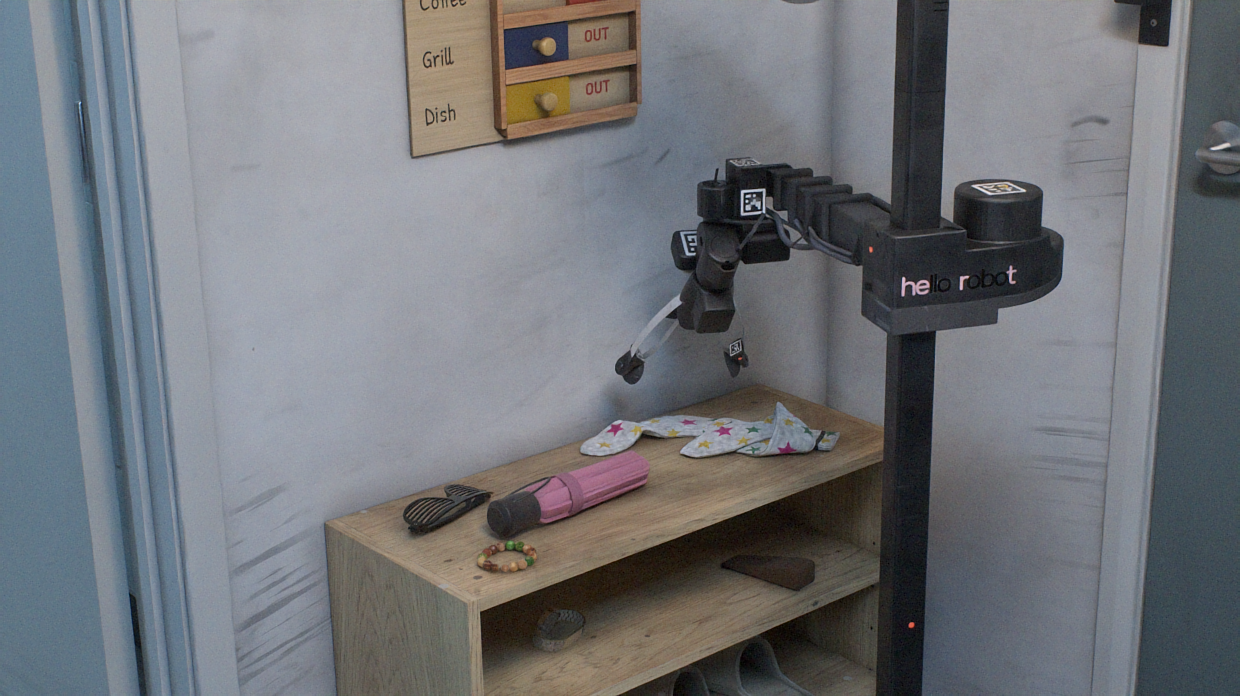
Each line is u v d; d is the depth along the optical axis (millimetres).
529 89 2241
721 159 2505
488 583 2050
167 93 1940
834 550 2537
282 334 2117
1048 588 2511
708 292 2196
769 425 2453
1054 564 2494
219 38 1979
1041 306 2414
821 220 2003
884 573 1871
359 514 2234
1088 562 2449
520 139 2274
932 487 2635
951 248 1737
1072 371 2399
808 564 2430
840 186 2053
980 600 2612
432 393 2278
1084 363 2382
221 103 1998
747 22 2476
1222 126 2148
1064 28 2291
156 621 2154
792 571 2413
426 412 2279
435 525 2175
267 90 2031
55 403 2139
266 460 2143
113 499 2166
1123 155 2267
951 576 2645
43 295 2096
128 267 2021
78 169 2042
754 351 2636
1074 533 2456
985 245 1757
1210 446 2266
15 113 2040
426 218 2210
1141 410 2316
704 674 2529
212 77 1984
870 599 2554
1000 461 2527
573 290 2388
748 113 2517
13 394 2215
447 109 2183
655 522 2199
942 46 1690
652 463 2374
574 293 2390
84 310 2085
